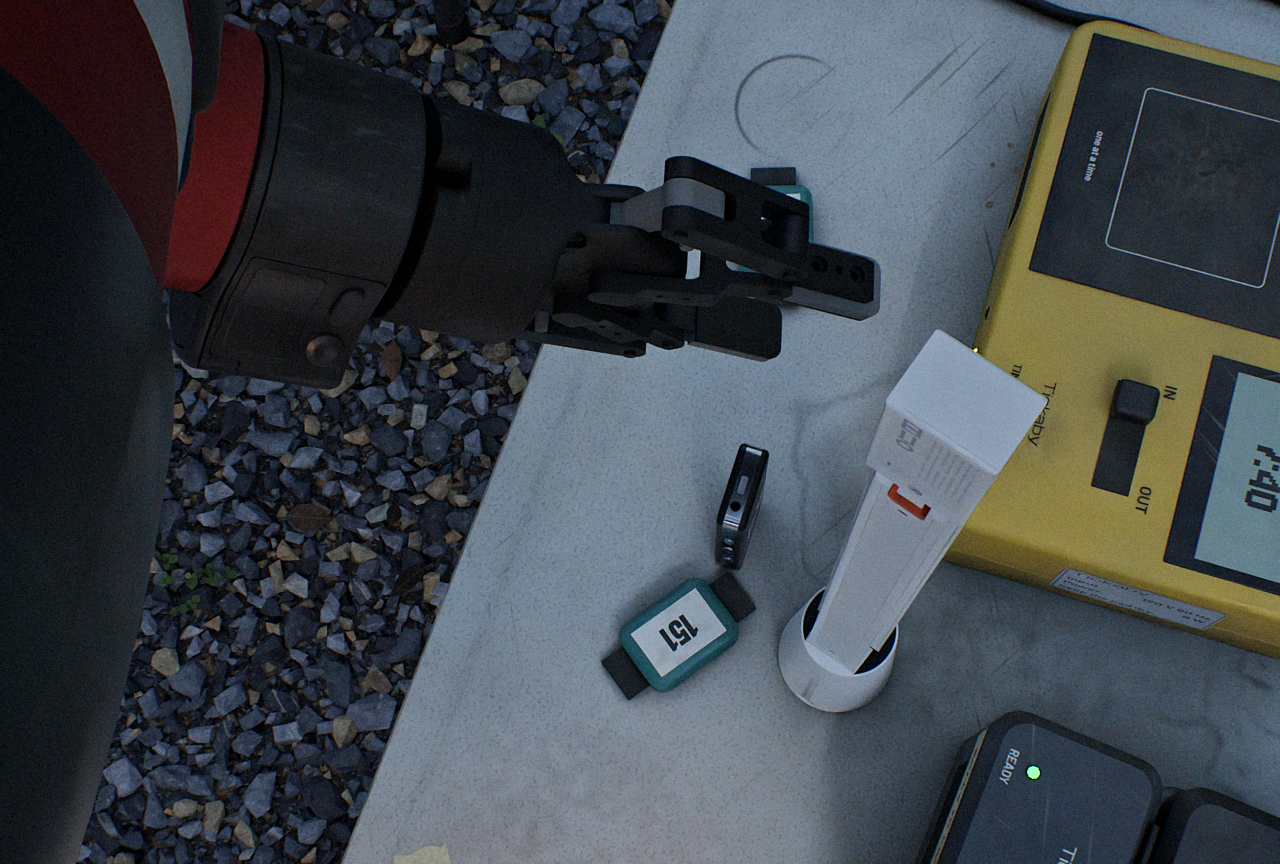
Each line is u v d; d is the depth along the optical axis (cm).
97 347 14.5
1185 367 76.1
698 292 59.1
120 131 18.0
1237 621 75.3
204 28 23.8
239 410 162.2
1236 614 74.2
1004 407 40.0
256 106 51.4
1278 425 75.1
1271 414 75.2
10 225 13.8
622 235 56.8
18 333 13.2
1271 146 78.5
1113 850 67.9
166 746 154.9
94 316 14.6
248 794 152.8
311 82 52.8
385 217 53.4
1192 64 79.7
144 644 157.7
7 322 13.1
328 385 57.1
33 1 17.3
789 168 86.7
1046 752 68.9
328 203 52.5
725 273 59.4
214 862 152.0
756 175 86.7
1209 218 77.7
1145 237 77.6
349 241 53.2
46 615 12.5
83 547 13.3
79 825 13.5
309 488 160.5
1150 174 78.4
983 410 40.0
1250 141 78.6
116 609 14.1
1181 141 78.7
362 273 54.1
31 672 12.2
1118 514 74.4
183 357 55.8
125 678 15.0
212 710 155.7
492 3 173.5
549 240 56.1
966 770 72.0
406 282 55.4
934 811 78.1
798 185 86.0
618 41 171.4
